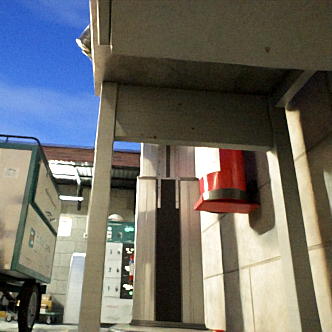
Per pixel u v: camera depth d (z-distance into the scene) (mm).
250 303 926
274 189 684
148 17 401
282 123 714
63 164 4521
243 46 436
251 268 936
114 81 733
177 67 680
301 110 730
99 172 647
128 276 4592
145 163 1268
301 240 615
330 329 592
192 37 427
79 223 5341
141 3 383
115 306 4419
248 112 729
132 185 5403
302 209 701
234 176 902
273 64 468
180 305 1057
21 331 2685
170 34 425
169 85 735
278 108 729
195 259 1110
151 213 1183
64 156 5975
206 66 672
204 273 1395
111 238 4786
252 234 945
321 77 667
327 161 628
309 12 388
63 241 5215
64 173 4983
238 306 1010
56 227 3492
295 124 752
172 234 1148
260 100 744
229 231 1132
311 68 472
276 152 687
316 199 654
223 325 1127
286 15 390
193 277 1088
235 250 1066
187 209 1181
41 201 2695
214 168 925
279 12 386
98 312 549
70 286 4823
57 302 4865
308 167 689
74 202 5475
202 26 409
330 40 424
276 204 671
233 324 1039
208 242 1366
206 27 411
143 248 1136
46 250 3153
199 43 436
